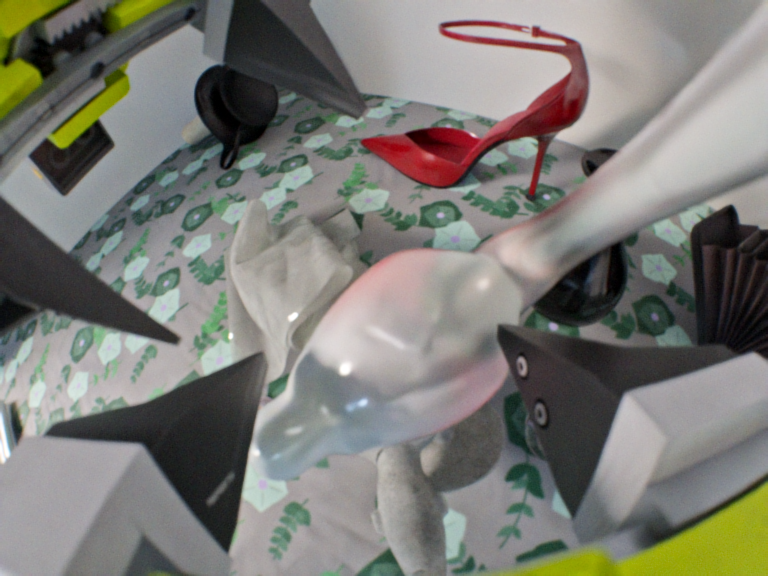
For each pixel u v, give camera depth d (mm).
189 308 301
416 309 96
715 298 175
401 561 124
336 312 107
